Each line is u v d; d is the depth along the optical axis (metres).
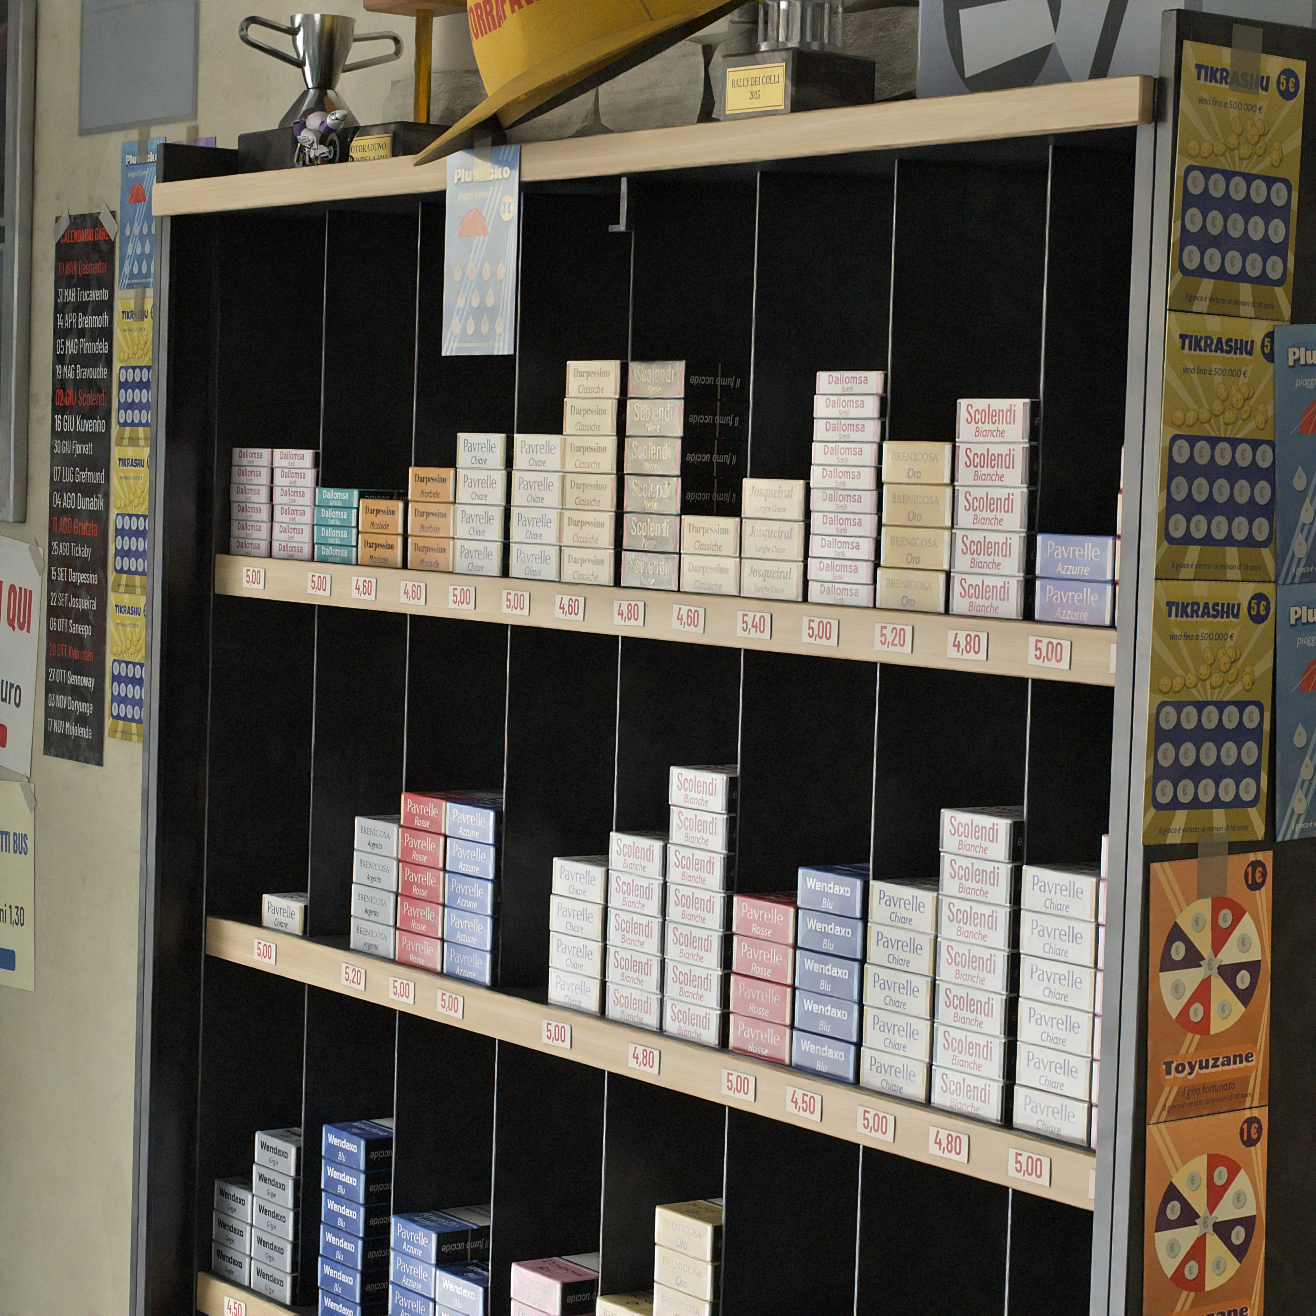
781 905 1.820
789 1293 1.899
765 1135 1.881
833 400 1.778
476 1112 2.195
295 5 2.509
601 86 2.164
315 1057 2.259
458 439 2.081
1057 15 1.650
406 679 2.145
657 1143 1.986
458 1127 2.188
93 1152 2.800
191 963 2.350
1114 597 1.609
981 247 1.776
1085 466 1.669
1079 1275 1.702
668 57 2.107
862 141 1.662
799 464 1.865
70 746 2.829
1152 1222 1.530
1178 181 1.498
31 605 2.891
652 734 1.965
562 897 1.992
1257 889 1.556
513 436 2.042
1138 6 1.631
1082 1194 1.608
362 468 2.251
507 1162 2.068
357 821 2.193
